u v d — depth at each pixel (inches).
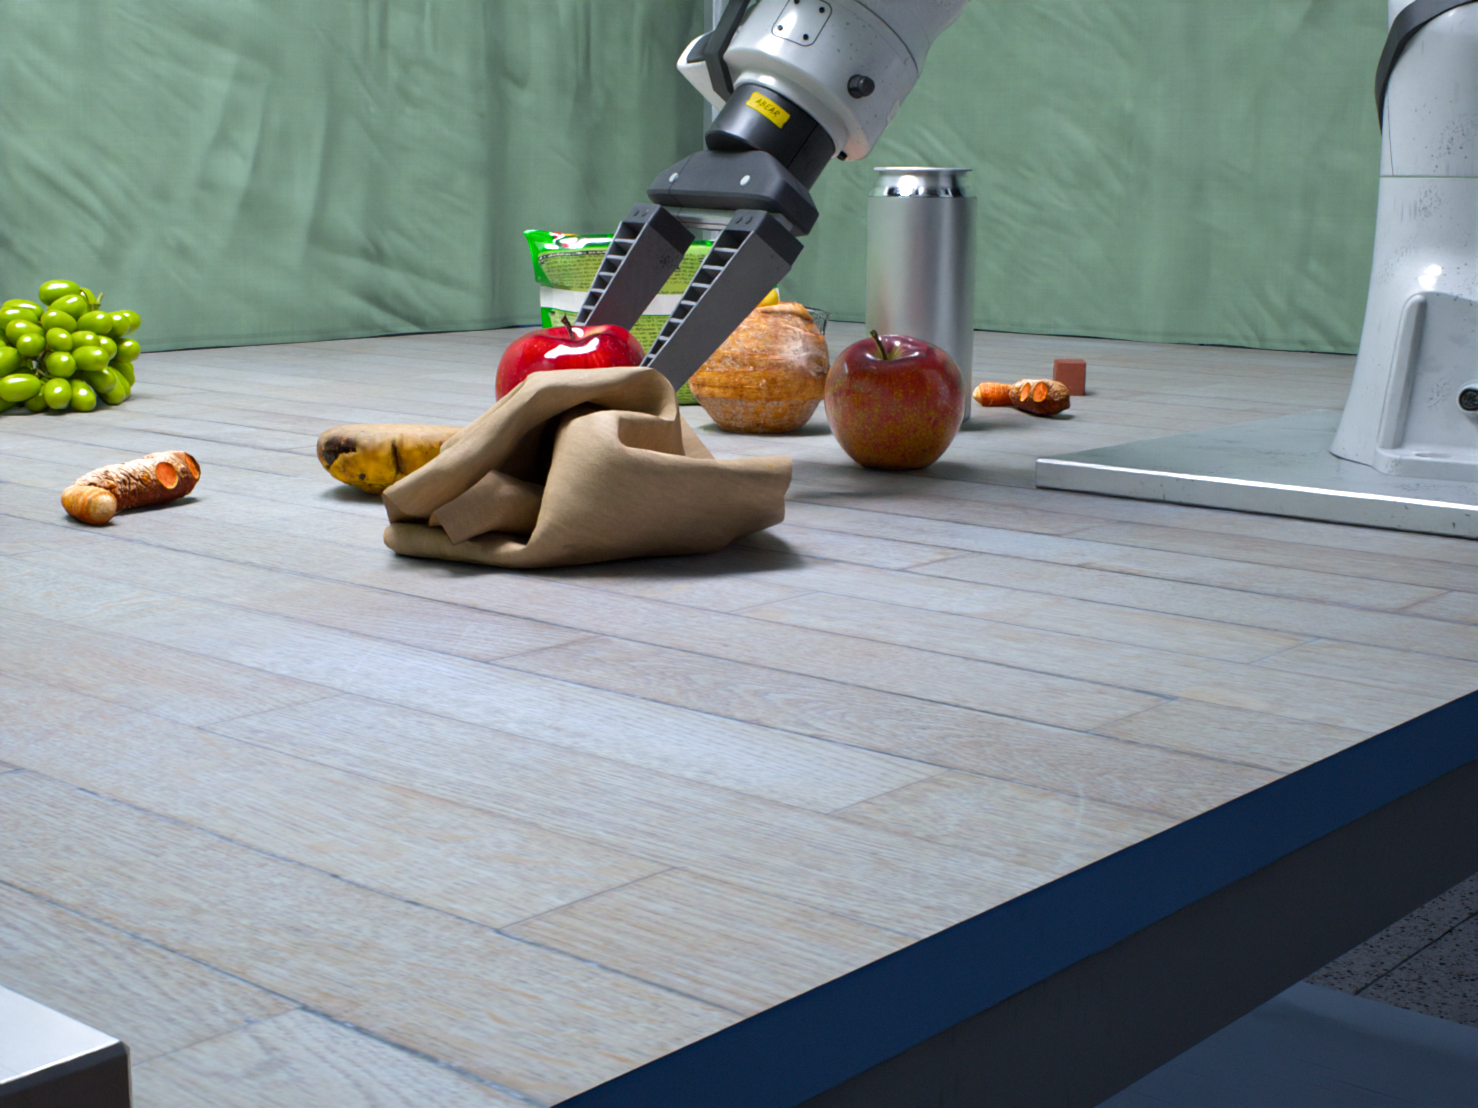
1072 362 59.84
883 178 50.84
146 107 70.38
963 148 84.91
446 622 29.29
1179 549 35.55
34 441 47.95
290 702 24.84
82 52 68.11
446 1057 14.97
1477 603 31.28
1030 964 18.73
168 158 71.27
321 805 20.85
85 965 16.63
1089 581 32.68
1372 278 42.53
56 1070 11.36
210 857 19.25
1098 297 81.55
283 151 74.23
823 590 31.78
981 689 25.79
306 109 74.72
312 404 55.95
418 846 19.62
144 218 70.72
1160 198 78.50
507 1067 14.81
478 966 16.68
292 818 20.42
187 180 71.94
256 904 18.04
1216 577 33.11
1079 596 31.52
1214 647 28.20
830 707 24.85
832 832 20.15
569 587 31.82
